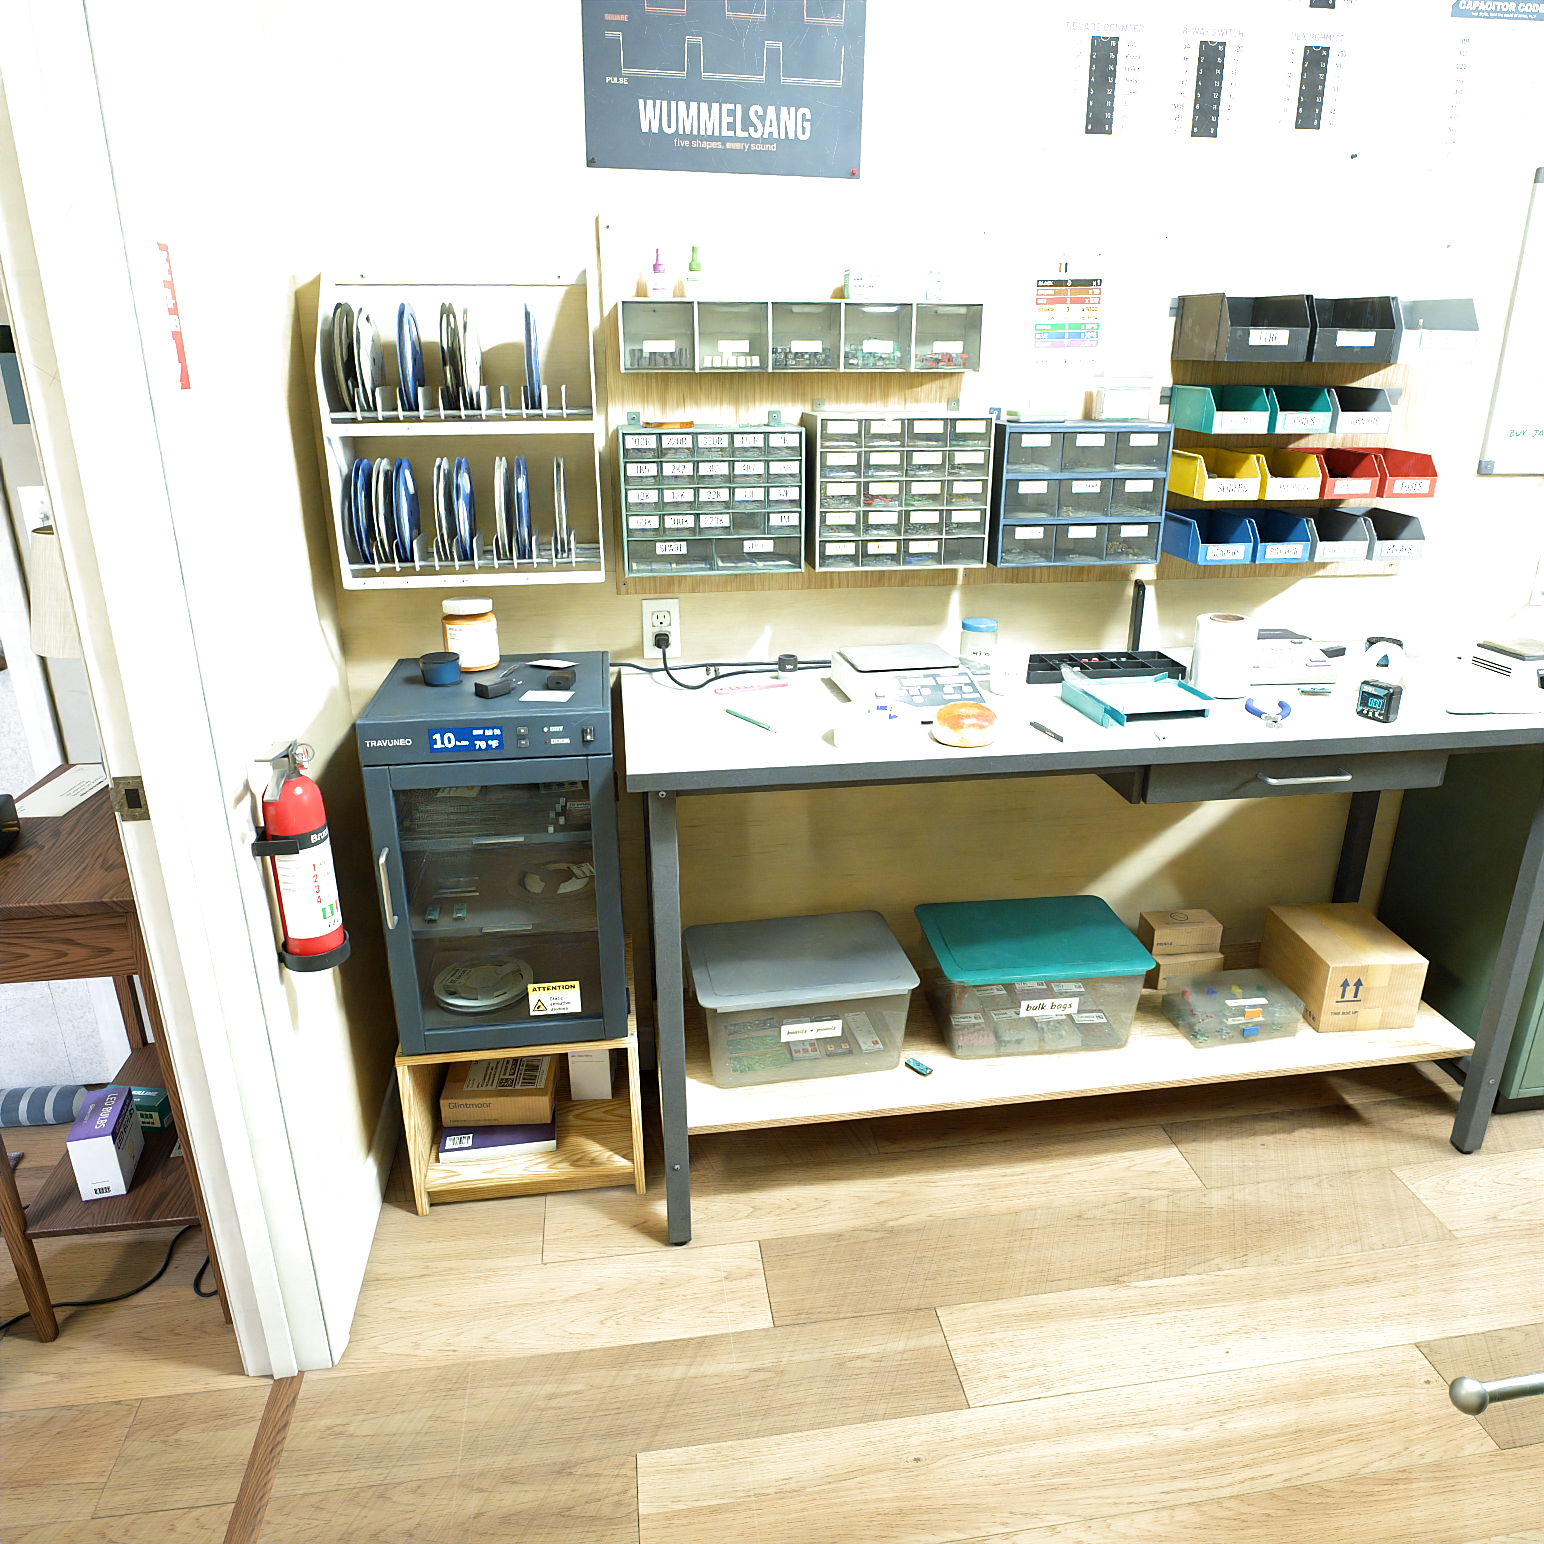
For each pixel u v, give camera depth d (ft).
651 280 6.012
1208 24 6.165
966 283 6.423
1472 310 6.333
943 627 7.168
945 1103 6.504
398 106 5.735
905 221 6.259
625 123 5.916
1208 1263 6.214
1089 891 8.023
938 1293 6.023
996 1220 6.539
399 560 6.066
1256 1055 6.926
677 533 6.332
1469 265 6.859
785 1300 5.979
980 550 6.548
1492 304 6.967
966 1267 6.197
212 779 4.445
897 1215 6.581
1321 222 6.637
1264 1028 7.207
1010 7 5.996
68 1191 5.727
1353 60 6.340
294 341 5.890
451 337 5.795
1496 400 7.145
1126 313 6.616
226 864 4.574
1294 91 6.354
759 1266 6.209
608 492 6.568
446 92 5.746
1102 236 6.443
